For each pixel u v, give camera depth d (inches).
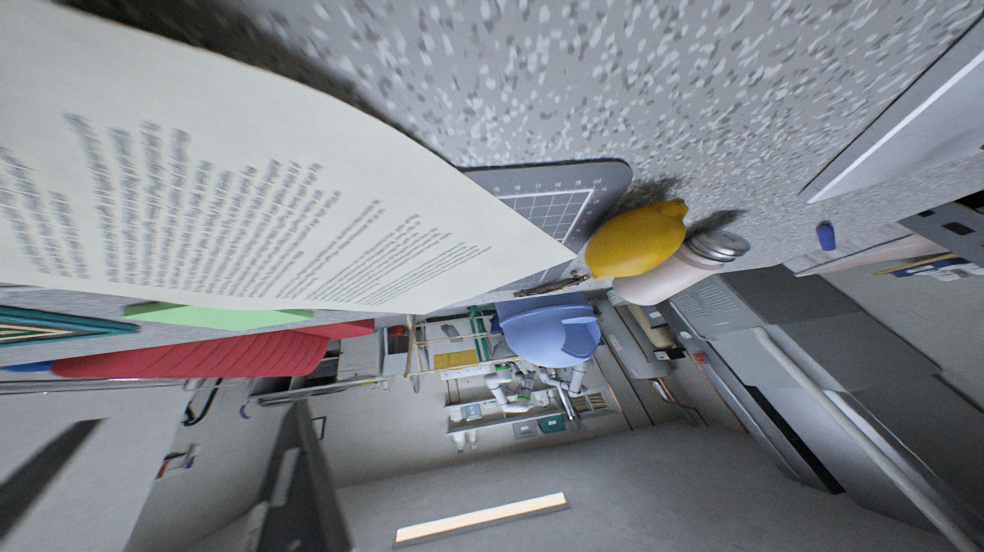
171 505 74.19
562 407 122.11
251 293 6.51
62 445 2.26
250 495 96.39
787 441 60.22
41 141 2.29
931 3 2.65
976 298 44.98
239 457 95.92
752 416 67.13
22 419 42.41
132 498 52.16
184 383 64.21
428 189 4.01
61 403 46.58
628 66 2.79
